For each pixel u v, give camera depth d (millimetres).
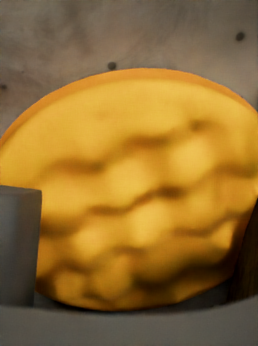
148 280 233
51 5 162
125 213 202
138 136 175
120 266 232
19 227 98
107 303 249
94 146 173
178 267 231
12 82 180
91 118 170
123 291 240
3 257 93
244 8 171
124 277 234
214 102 175
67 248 212
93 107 169
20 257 103
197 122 177
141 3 165
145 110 170
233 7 170
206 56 182
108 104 168
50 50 173
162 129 171
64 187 194
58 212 194
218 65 185
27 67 176
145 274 230
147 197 202
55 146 176
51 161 180
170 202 206
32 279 122
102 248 216
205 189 203
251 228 195
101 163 181
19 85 181
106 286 231
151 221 210
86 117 170
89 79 178
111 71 178
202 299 293
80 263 215
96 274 229
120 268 232
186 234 220
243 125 181
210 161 190
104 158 179
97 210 201
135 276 234
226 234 224
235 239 226
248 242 195
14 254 97
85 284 234
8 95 183
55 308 281
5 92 182
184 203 204
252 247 191
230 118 178
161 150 183
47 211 193
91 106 169
